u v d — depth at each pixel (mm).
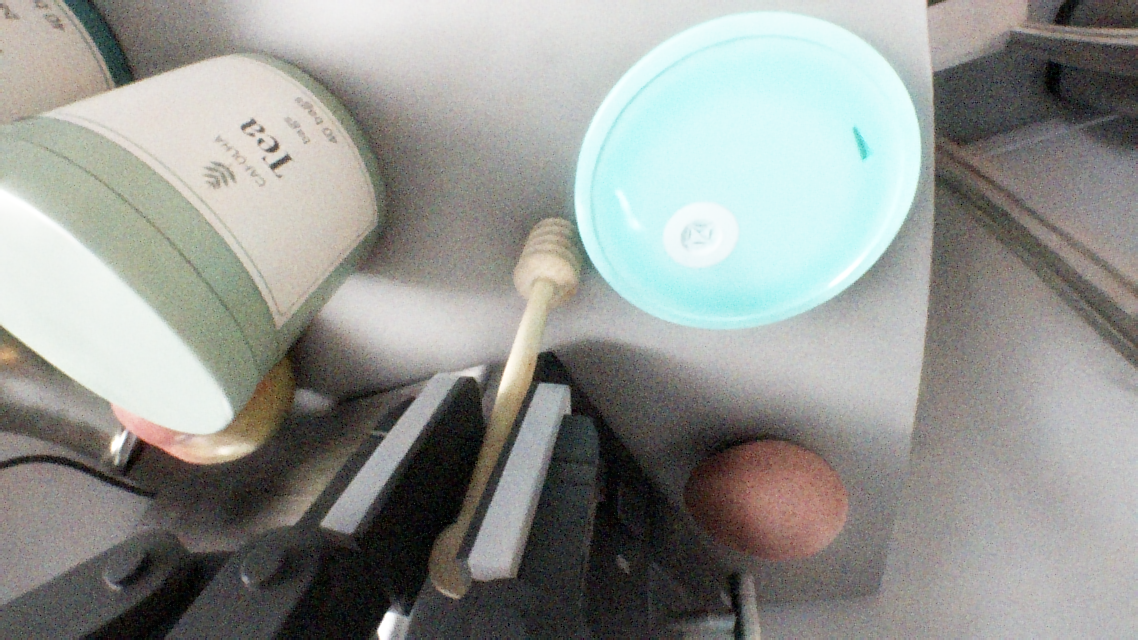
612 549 154
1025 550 350
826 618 413
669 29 93
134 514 303
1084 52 444
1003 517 382
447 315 175
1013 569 345
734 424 201
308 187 99
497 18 96
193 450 158
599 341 173
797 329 153
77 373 90
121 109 68
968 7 545
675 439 217
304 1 96
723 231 107
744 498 172
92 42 97
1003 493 397
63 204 52
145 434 141
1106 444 363
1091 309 251
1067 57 466
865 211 97
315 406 252
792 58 77
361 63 107
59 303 67
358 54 106
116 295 61
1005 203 335
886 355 155
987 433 449
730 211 104
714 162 95
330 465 173
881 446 199
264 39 104
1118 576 295
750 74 81
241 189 81
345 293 174
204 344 72
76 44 93
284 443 215
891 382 165
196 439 153
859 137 88
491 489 52
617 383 190
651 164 98
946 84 744
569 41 98
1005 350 502
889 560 420
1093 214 547
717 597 282
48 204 50
